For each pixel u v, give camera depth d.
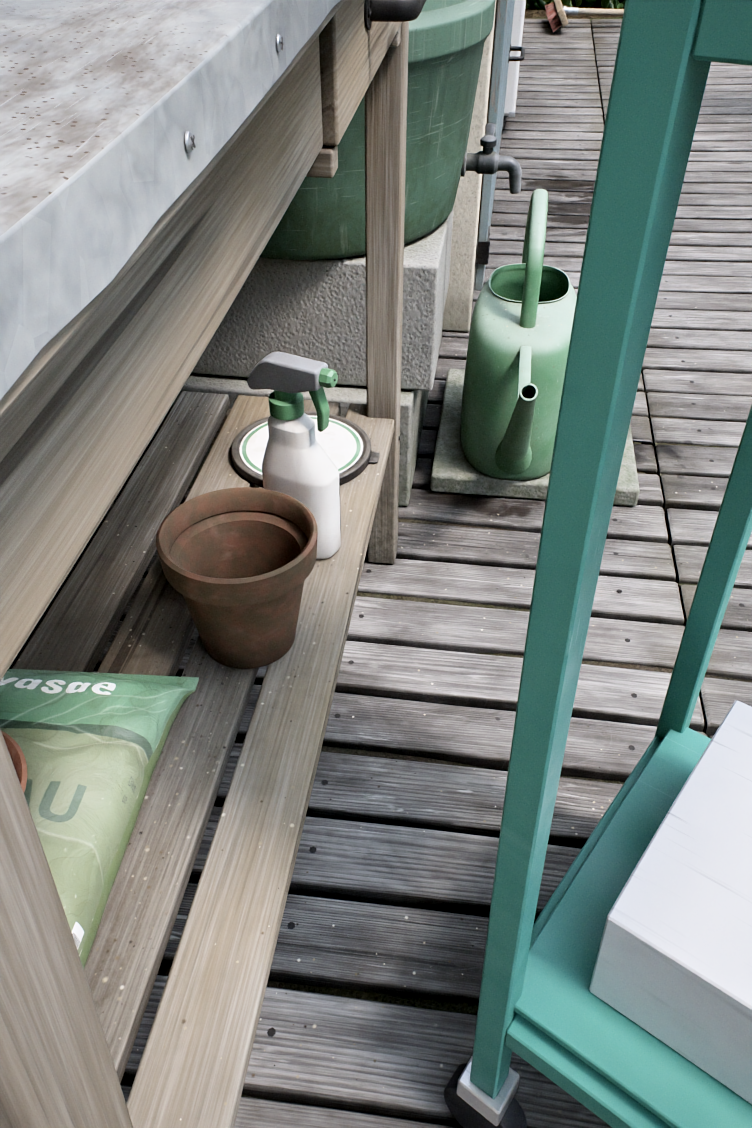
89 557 1.063
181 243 0.393
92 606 0.999
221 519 0.936
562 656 0.479
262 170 0.515
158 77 0.263
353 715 1.231
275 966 0.972
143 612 0.991
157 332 0.372
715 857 0.703
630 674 1.295
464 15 1.253
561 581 0.453
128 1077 0.904
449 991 0.955
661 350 2.054
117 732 0.764
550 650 0.482
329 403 1.339
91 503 0.322
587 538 0.431
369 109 1.069
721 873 0.693
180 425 1.288
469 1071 0.810
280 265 1.393
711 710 1.247
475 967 0.973
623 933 0.663
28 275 0.184
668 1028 0.689
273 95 0.528
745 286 2.308
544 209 1.456
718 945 0.652
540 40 4.354
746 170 2.963
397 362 1.254
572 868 0.829
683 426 1.810
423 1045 0.915
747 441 0.730
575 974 0.739
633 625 1.372
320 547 1.048
